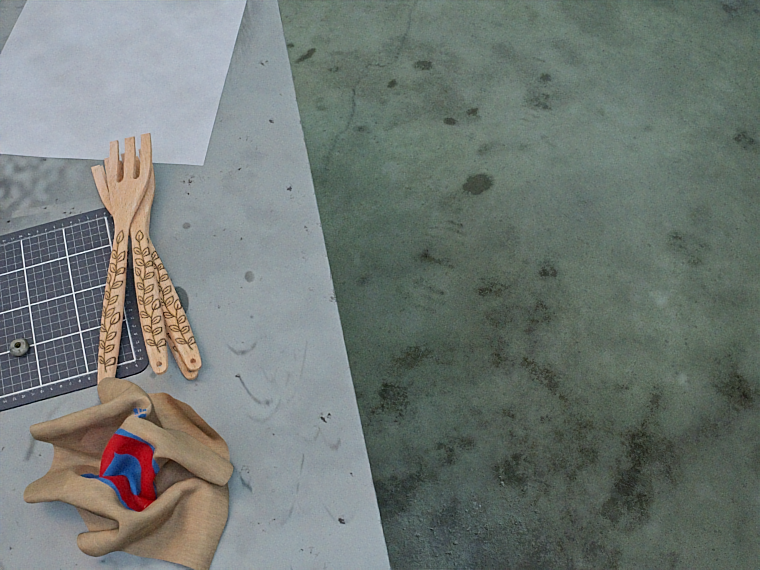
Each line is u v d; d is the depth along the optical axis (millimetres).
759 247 2088
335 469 797
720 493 1736
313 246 932
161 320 829
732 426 1821
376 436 1794
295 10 2508
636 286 2013
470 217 2107
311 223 948
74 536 752
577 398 1852
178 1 1147
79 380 834
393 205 2120
